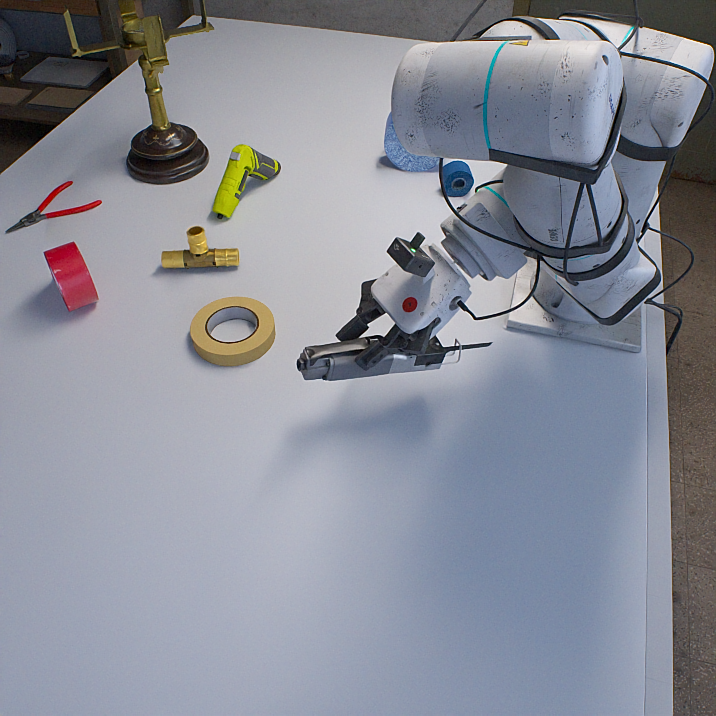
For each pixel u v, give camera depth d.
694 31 2.503
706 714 1.449
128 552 0.812
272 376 1.009
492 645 0.739
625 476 0.891
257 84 1.674
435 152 0.599
